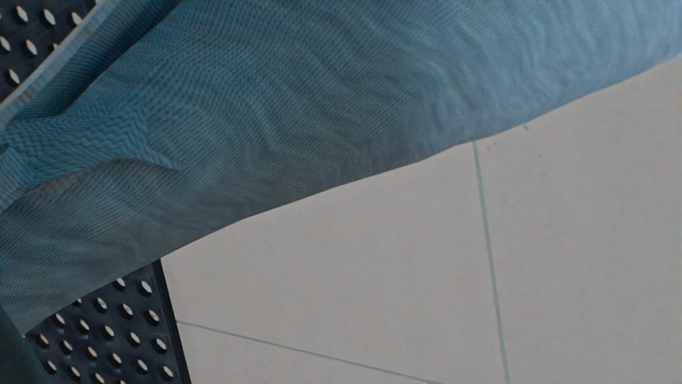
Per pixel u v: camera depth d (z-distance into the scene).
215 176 0.155
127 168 0.148
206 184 0.155
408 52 0.169
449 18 0.172
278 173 0.162
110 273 0.157
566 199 1.528
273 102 0.158
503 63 0.179
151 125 0.150
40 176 0.141
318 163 0.166
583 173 1.502
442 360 1.722
